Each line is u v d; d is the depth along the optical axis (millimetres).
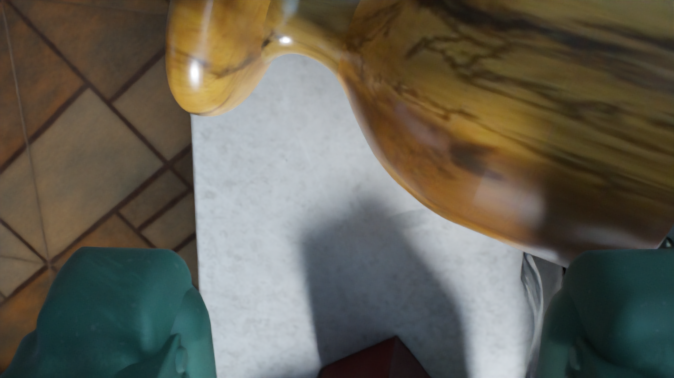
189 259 1276
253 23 225
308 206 333
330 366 374
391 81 209
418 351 362
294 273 354
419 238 329
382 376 337
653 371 76
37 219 1300
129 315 79
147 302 80
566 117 188
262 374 392
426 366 366
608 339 77
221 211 344
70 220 1286
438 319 350
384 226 330
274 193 333
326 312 362
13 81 1165
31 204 1286
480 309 342
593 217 198
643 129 185
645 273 80
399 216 326
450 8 199
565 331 84
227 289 367
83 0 1070
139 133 1166
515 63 189
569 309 84
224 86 232
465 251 328
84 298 80
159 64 1098
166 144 1166
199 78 222
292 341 376
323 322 365
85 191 1247
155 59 1095
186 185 1198
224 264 360
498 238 228
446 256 331
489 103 193
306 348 376
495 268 329
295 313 366
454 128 199
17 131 1213
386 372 337
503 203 206
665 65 184
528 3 192
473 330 349
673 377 75
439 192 216
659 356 77
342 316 361
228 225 347
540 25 189
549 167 194
